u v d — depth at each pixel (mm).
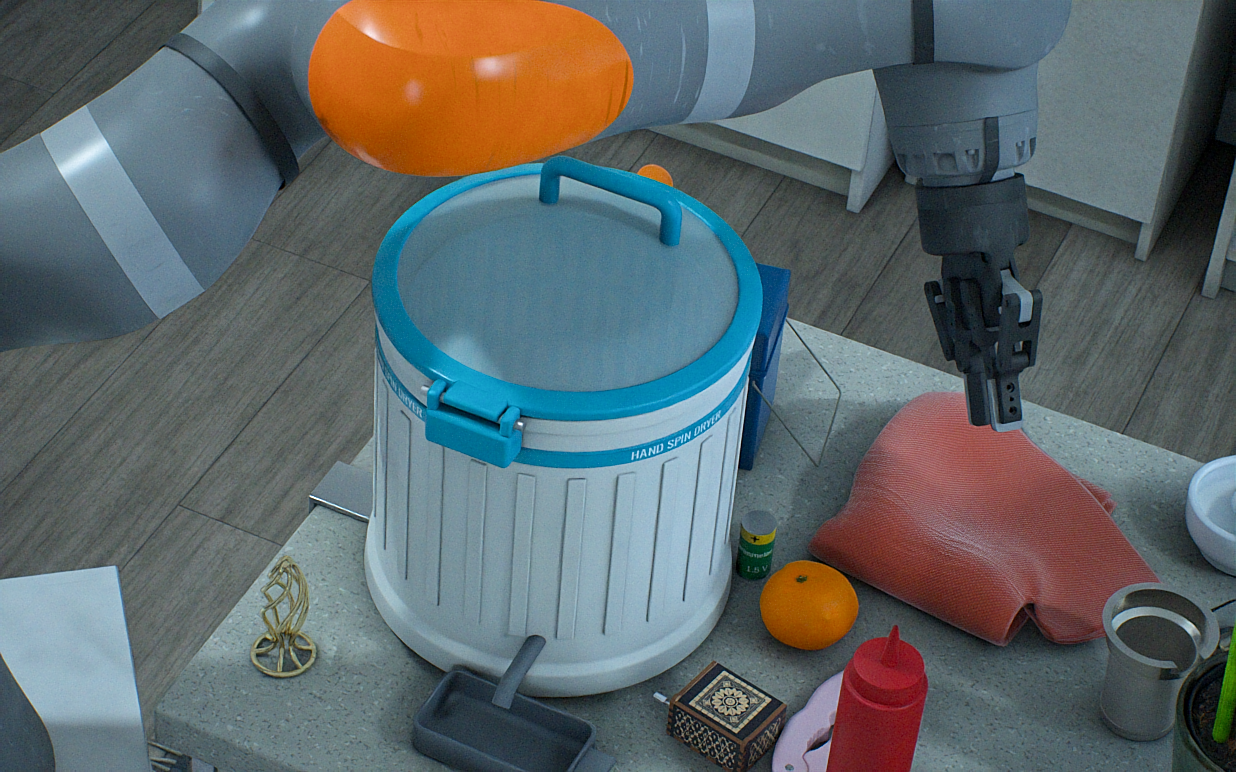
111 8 4224
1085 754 2047
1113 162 3839
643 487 1936
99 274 1749
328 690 2047
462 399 1868
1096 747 2052
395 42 1725
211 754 2028
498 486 1927
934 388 2326
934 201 1977
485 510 1946
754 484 2230
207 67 1784
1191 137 3953
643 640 2043
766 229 3937
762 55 1858
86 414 3581
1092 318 3841
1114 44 3729
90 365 3648
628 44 1798
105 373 3639
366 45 1731
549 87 1758
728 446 1986
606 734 2033
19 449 3528
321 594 2116
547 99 1760
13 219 1748
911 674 1852
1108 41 3730
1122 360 3782
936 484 2197
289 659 2066
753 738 1995
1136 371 3767
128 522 3447
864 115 3845
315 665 2064
